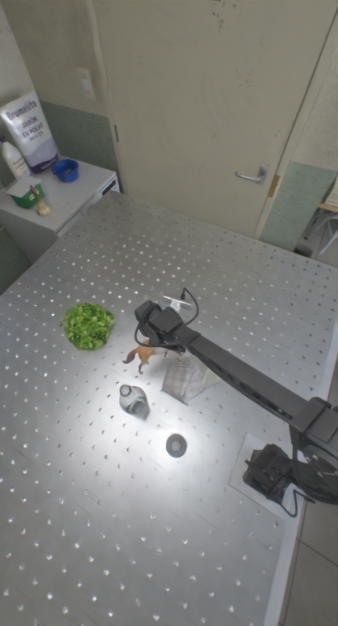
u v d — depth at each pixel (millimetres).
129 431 823
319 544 1331
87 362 945
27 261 2028
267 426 815
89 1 1054
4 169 1586
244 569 655
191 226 1283
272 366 911
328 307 1023
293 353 933
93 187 1541
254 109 1061
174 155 1403
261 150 1169
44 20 1236
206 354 471
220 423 824
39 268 1182
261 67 952
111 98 1322
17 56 1419
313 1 785
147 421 836
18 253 1922
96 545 687
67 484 757
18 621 627
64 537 698
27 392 897
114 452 794
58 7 1165
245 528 693
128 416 846
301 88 944
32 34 1314
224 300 1057
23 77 1483
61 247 1244
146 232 1273
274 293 1066
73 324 931
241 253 1182
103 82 1276
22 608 645
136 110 1307
